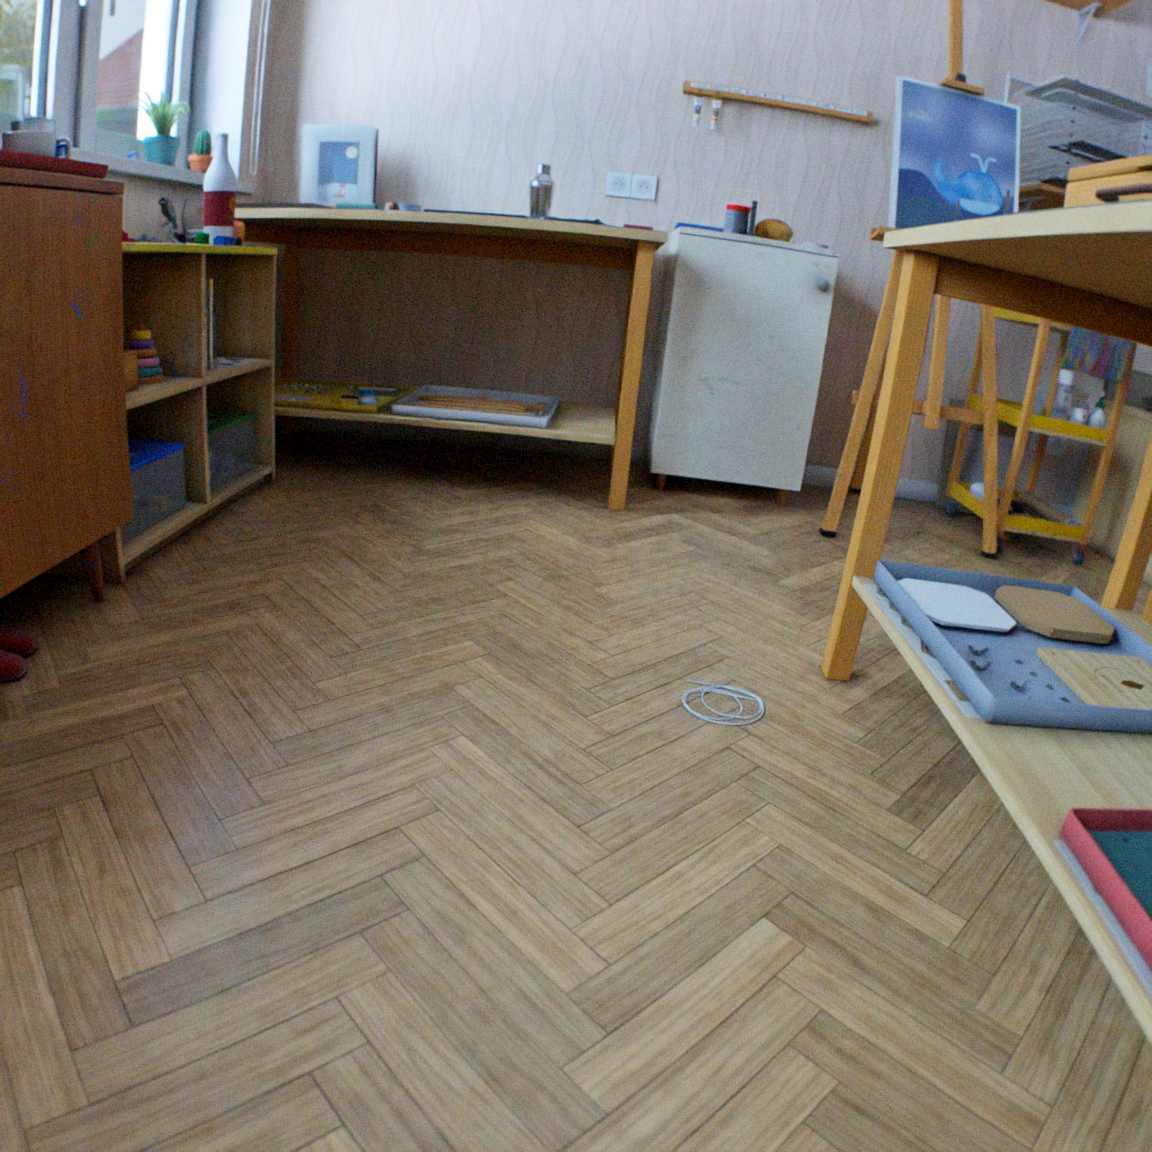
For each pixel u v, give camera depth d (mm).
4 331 897
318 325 2646
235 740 998
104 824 803
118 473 1247
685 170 2393
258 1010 618
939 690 900
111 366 1176
